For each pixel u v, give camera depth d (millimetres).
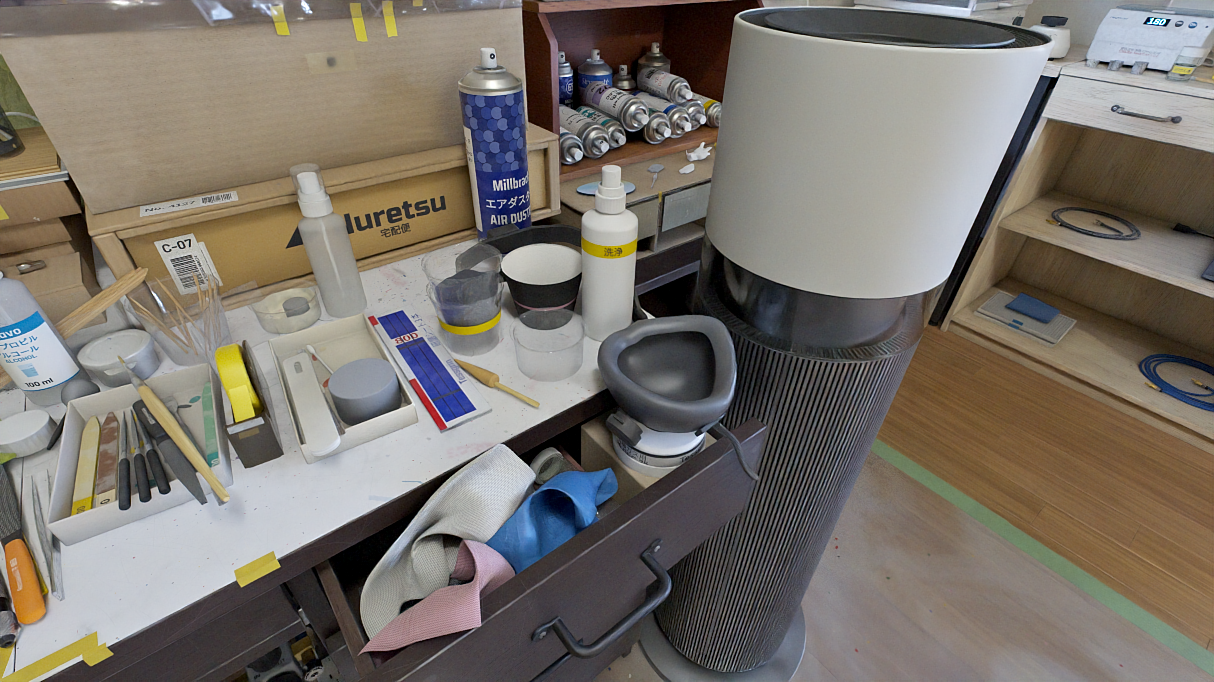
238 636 373
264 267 561
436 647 330
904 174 405
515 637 378
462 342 522
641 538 431
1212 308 1572
